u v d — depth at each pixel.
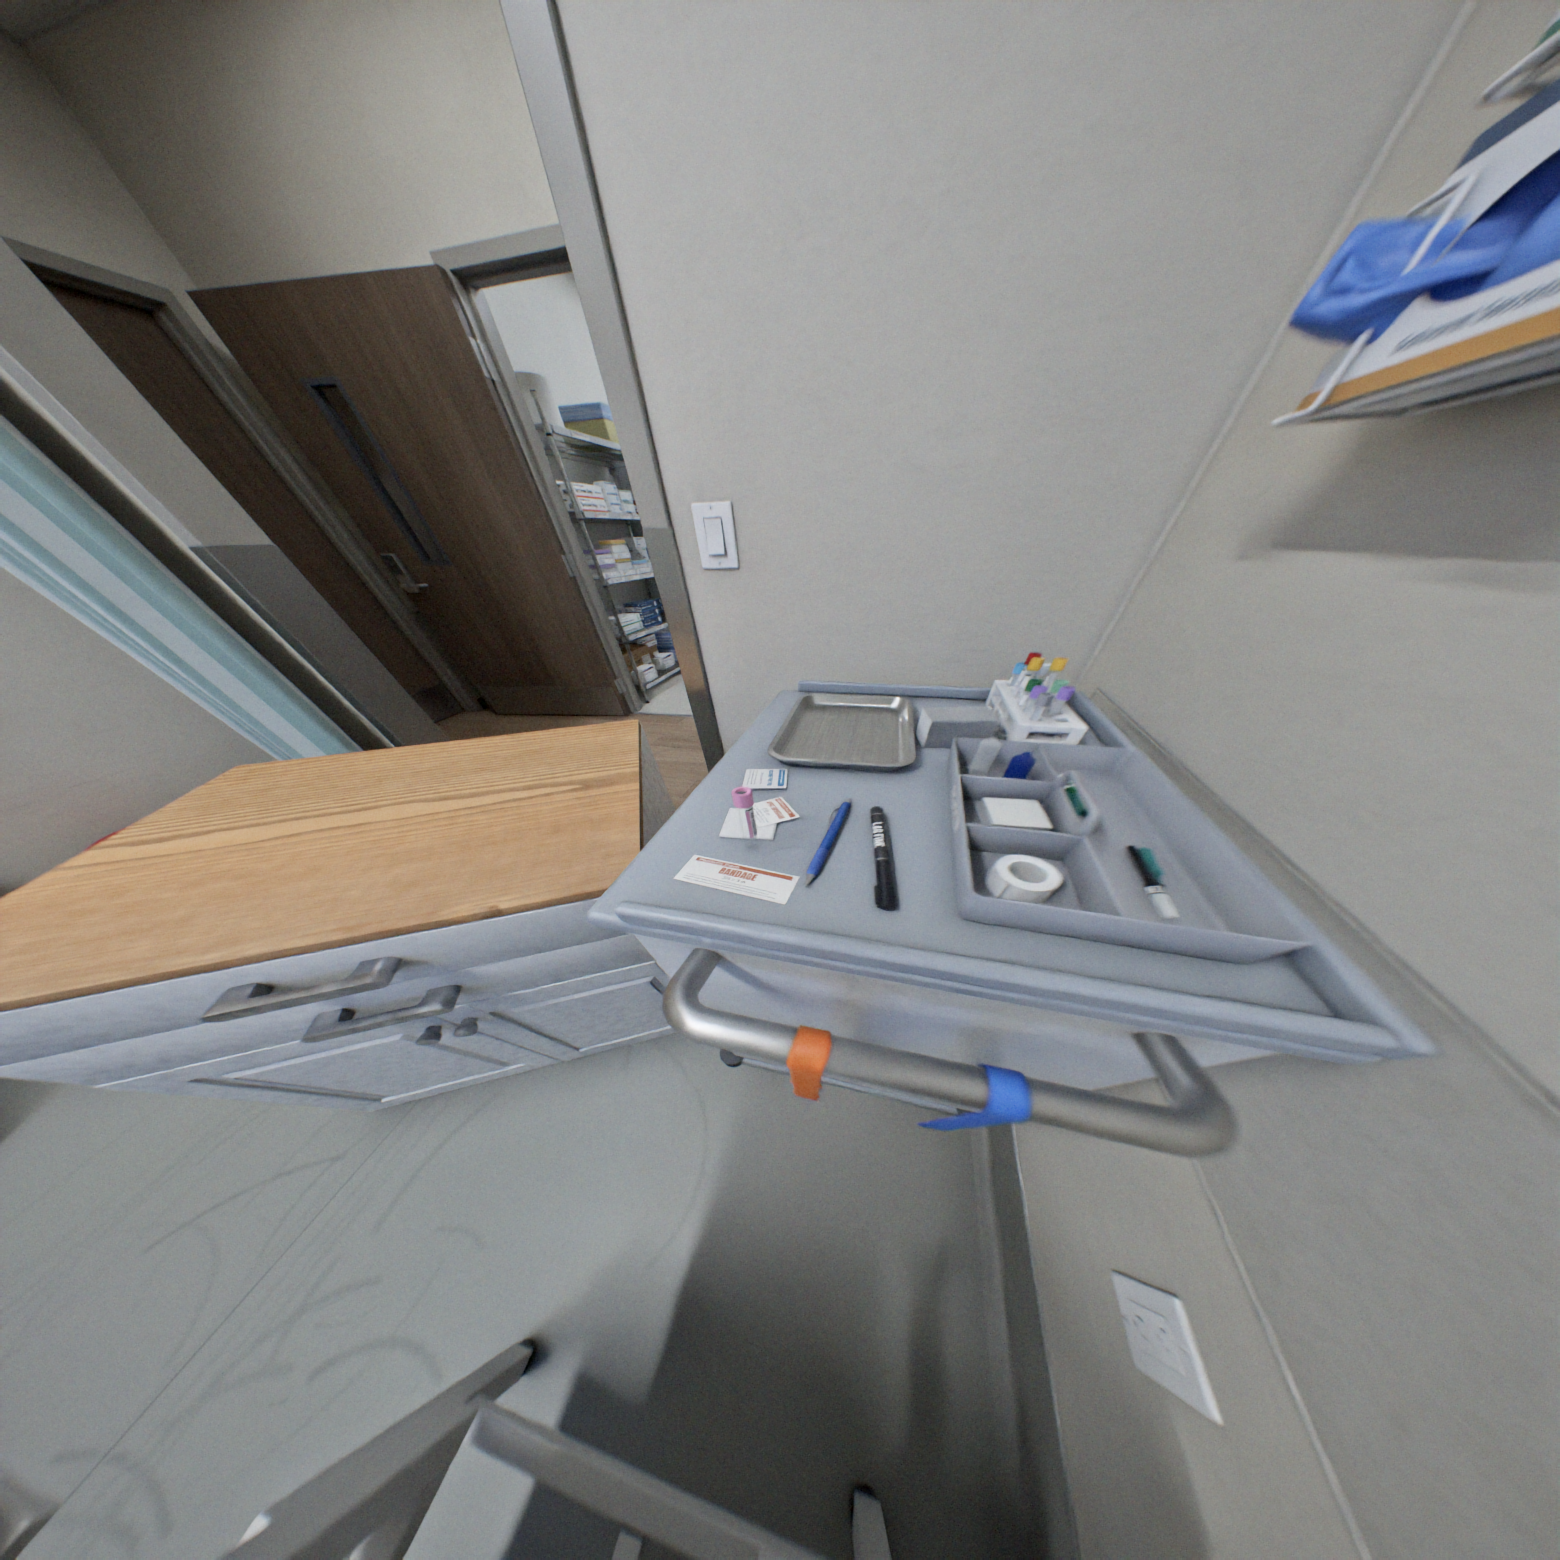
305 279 1.384
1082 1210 0.496
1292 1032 0.200
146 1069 0.525
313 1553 0.247
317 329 1.472
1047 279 0.436
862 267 0.455
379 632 2.354
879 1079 0.230
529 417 1.729
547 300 2.178
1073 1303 0.483
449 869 0.518
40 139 1.257
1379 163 0.356
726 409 0.570
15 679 1.029
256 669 1.059
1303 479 0.377
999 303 0.454
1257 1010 0.205
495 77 1.092
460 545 1.996
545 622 2.269
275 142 1.252
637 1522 0.416
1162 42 0.339
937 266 0.445
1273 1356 0.278
